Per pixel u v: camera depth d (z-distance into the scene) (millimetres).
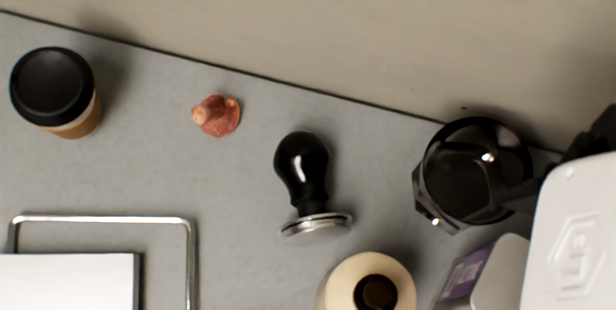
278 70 802
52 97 702
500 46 620
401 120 814
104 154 800
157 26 769
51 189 792
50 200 790
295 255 785
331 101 816
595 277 374
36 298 746
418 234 792
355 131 811
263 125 810
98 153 800
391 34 650
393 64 710
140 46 838
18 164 796
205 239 786
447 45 643
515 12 562
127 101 811
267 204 794
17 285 748
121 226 786
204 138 806
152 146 803
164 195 793
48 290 748
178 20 740
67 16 806
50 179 794
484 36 611
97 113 761
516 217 798
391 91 778
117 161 799
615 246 366
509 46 616
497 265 616
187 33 766
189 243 765
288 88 818
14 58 817
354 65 737
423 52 669
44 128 728
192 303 756
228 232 788
